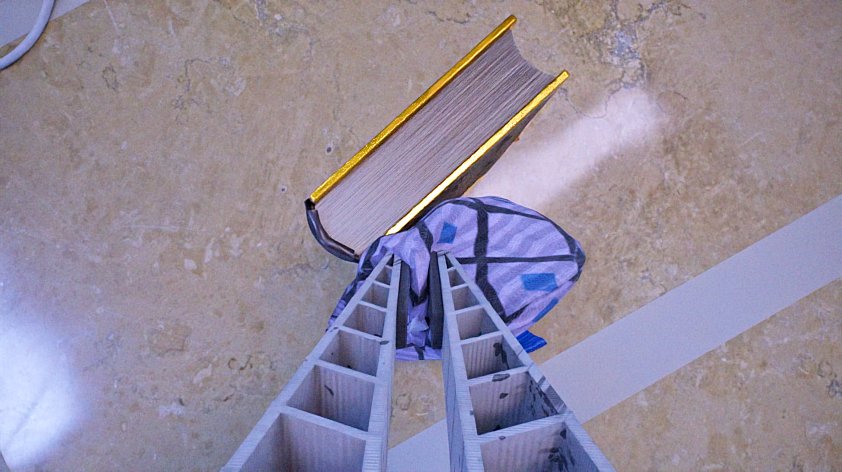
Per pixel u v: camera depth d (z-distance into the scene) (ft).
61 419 0.806
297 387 0.177
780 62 0.850
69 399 0.808
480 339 0.218
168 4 0.847
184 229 0.825
